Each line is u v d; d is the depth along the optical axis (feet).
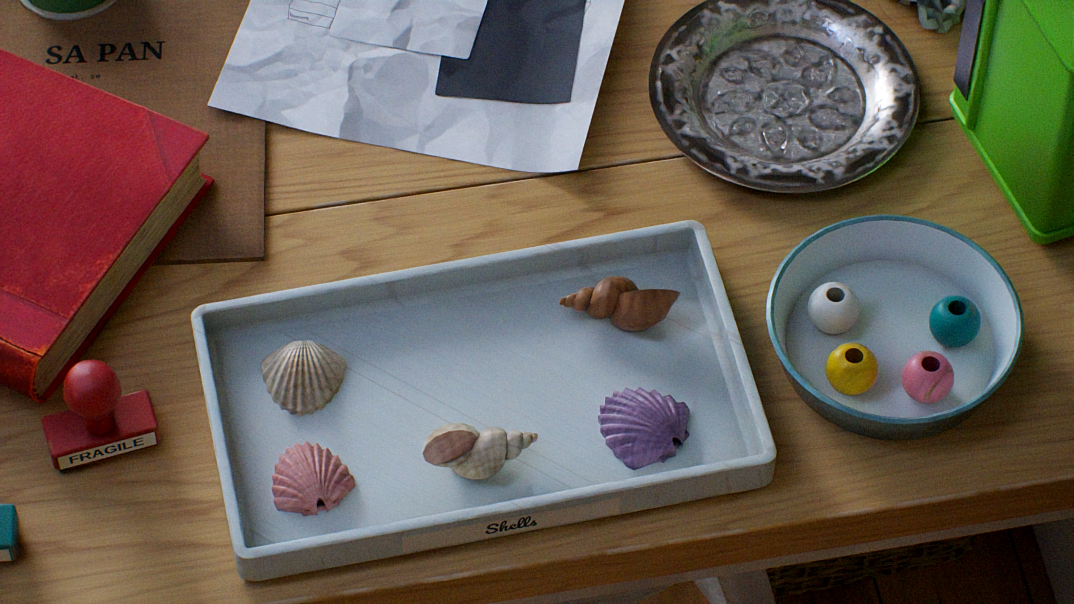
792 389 4.695
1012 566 7.383
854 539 4.616
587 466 4.580
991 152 4.910
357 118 5.041
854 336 4.744
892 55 5.086
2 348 4.583
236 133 5.005
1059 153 4.655
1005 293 4.712
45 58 5.112
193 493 4.569
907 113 5.004
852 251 4.820
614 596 5.654
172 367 4.718
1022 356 4.737
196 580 4.471
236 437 4.611
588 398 4.660
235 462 4.580
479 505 4.535
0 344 4.585
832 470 4.600
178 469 4.597
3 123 4.866
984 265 4.750
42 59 5.110
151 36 5.143
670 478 4.489
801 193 4.945
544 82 5.088
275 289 4.816
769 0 5.166
